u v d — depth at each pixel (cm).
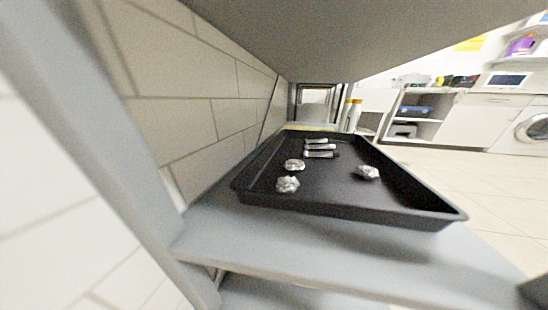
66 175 9.8
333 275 13.2
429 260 14.8
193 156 20.7
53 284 9.8
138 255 15.1
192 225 17.8
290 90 90.3
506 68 170.1
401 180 26.4
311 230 17.7
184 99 18.0
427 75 155.4
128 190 10.9
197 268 20.4
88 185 10.8
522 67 167.5
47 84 7.1
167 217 14.6
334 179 28.8
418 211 16.2
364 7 15.3
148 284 16.6
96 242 11.7
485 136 156.7
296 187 23.6
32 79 7.0
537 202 83.5
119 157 10.1
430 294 12.1
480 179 107.1
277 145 46.2
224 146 28.3
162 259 16.1
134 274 14.9
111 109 9.4
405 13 16.0
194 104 19.7
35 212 8.8
